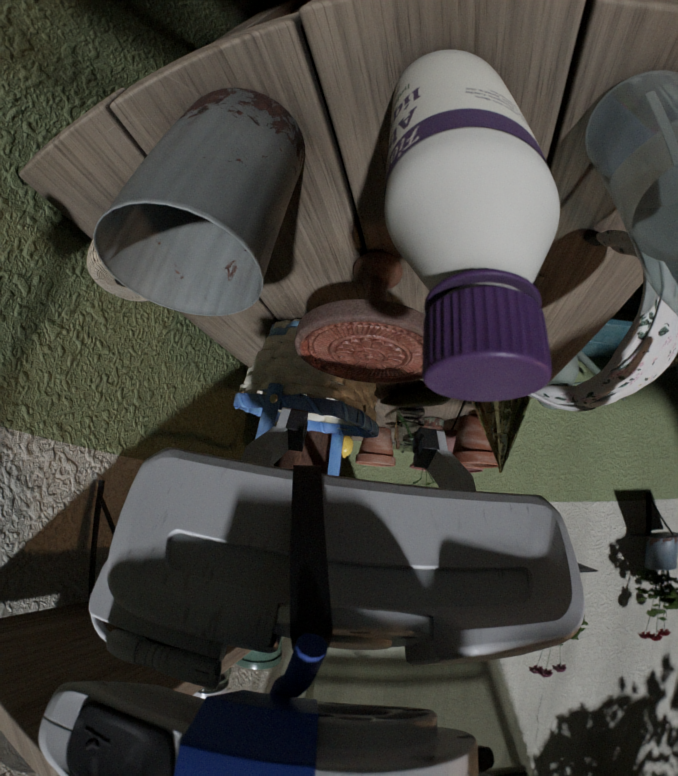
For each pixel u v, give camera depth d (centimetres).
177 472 11.9
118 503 30.1
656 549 78.6
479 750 6.7
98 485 26.2
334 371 28.5
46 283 20.1
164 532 9.9
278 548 10.5
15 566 16.9
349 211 21.2
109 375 29.1
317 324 20.1
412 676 95.5
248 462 13.1
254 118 11.6
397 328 19.9
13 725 7.1
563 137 12.2
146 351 34.3
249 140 11.3
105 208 19.5
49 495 21.5
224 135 10.6
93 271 17.8
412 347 22.4
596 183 14.3
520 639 7.9
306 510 11.2
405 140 7.9
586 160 13.1
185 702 7.2
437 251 7.7
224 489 11.8
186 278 17.0
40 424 21.0
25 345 19.0
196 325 41.2
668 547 75.4
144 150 14.9
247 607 8.7
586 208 16.4
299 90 12.1
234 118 11.0
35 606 17.8
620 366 14.6
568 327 31.3
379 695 95.0
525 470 110.8
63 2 11.3
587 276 22.9
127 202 8.6
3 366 17.1
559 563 10.8
